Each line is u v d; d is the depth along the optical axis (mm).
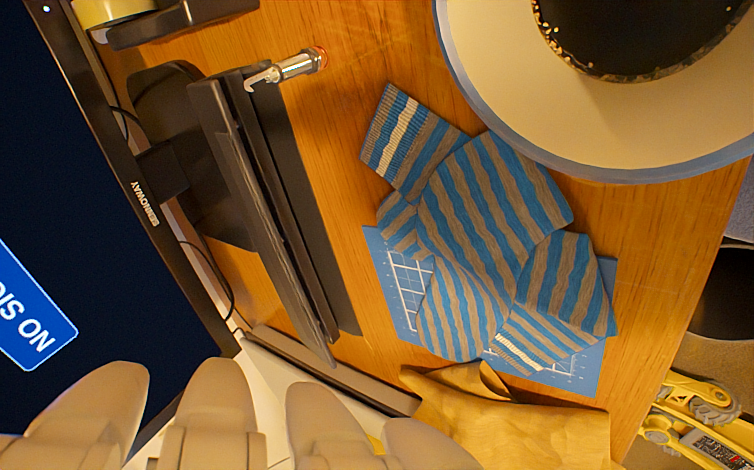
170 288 362
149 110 372
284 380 523
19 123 230
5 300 241
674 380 950
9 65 218
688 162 69
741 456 866
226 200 380
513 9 113
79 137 266
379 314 360
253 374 758
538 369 267
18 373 255
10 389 251
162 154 376
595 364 233
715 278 693
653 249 173
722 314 626
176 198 464
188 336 389
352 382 445
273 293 484
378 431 419
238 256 483
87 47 418
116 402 50
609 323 195
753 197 345
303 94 252
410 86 202
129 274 324
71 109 256
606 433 244
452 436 326
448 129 202
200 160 365
